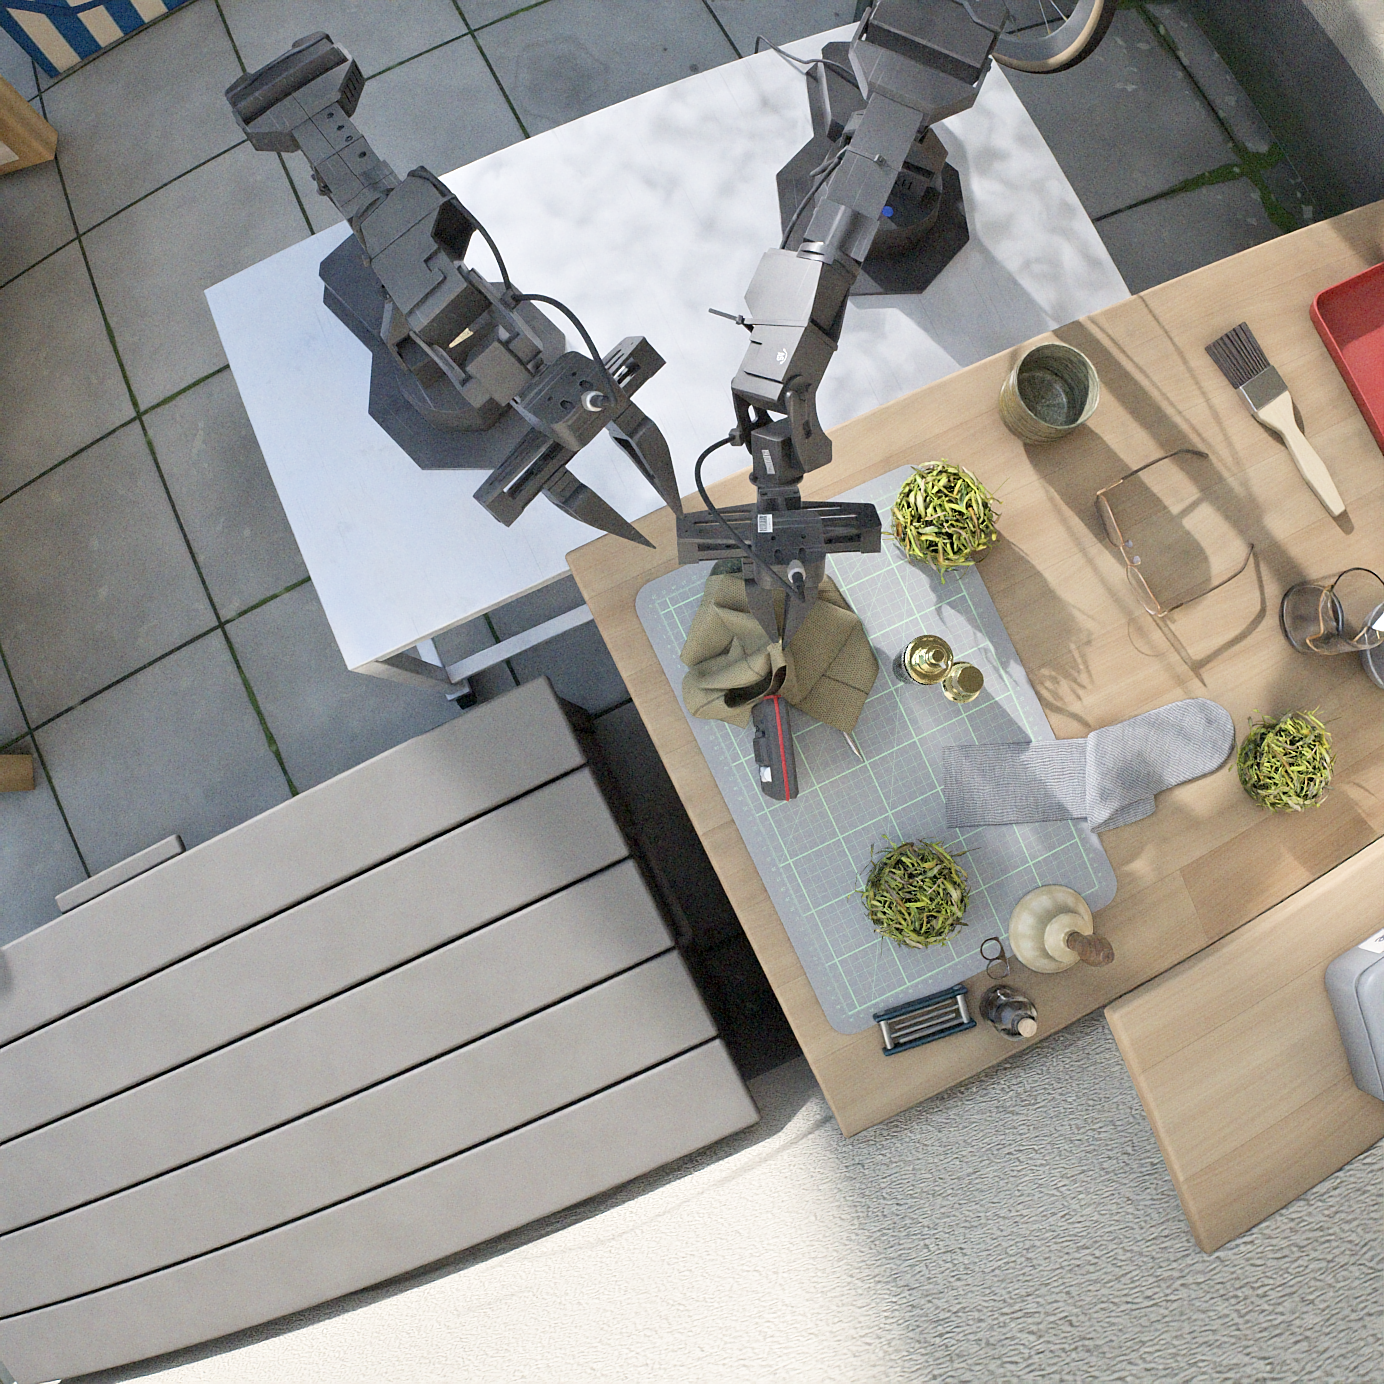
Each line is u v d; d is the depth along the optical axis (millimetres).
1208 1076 634
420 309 713
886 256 1210
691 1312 909
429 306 710
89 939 1239
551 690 1250
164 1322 1222
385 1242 1227
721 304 1221
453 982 1238
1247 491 1089
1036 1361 622
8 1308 1221
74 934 1239
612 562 1086
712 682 1009
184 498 1874
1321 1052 634
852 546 876
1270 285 1097
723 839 1078
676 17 1905
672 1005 1237
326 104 798
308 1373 1088
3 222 1895
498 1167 1231
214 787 1858
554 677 1864
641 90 1899
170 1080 1233
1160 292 1096
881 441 1090
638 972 1238
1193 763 1077
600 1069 1235
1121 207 1892
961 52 780
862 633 1060
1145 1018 635
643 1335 902
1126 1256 686
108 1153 1230
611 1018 1237
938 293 1222
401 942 1239
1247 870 1076
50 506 1875
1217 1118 633
